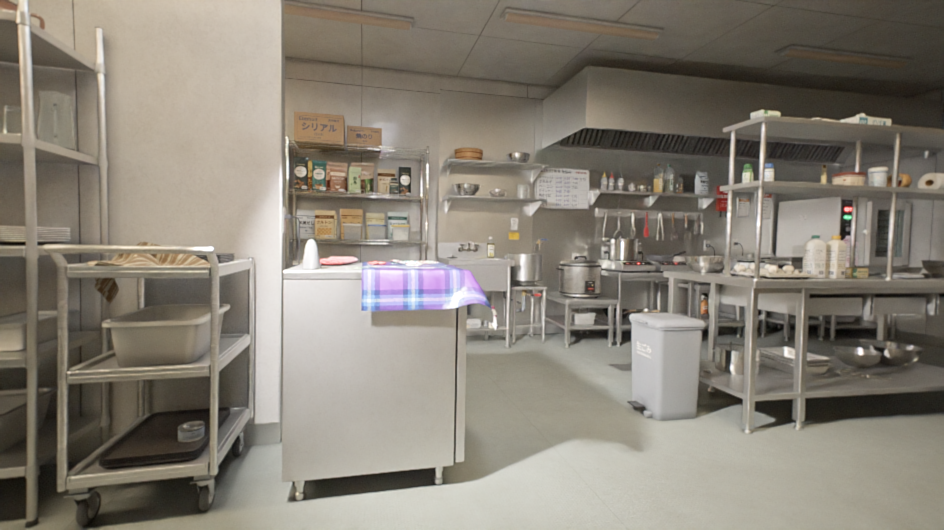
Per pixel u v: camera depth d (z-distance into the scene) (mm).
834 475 1956
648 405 2559
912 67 4156
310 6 3161
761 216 2306
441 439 1746
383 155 4298
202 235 2021
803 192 2544
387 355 1686
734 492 1792
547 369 3432
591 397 2832
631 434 2299
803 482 1888
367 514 1591
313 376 1629
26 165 1480
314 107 4173
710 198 5074
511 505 1659
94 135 1916
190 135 1994
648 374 2552
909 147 4554
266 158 2067
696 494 1768
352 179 3935
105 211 1895
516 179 4644
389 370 1690
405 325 1696
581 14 3226
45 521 1554
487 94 4538
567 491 1761
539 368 3455
